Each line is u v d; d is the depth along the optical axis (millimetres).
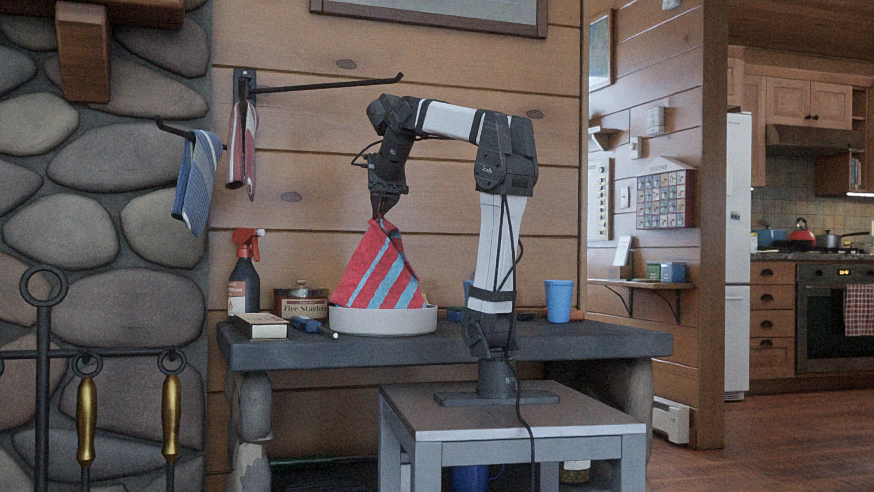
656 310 3882
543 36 2012
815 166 5868
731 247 4695
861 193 5662
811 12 4895
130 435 1666
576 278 2066
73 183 1621
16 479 1583
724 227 3587
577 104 2067
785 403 4718
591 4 4532
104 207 1657
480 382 1258
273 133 1808
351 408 1867
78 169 1617
